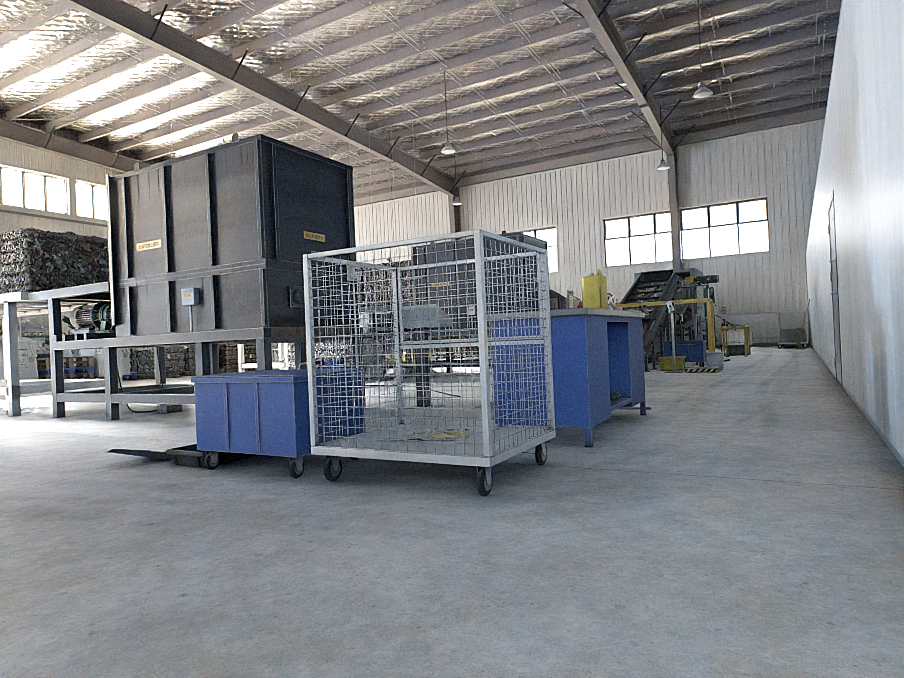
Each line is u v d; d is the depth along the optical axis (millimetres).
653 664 1245
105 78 17760
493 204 27151
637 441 3812
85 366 15659
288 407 3123
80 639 1466
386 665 1286
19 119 21135
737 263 22307
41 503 2865
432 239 2666
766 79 18886
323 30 15976
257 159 5305
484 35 16339
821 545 1875
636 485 2713
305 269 3031
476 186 27562
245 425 3282
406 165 24421
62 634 1497
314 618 1524
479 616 1495
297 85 18850
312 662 1312
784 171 21505
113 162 23579
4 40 15795
